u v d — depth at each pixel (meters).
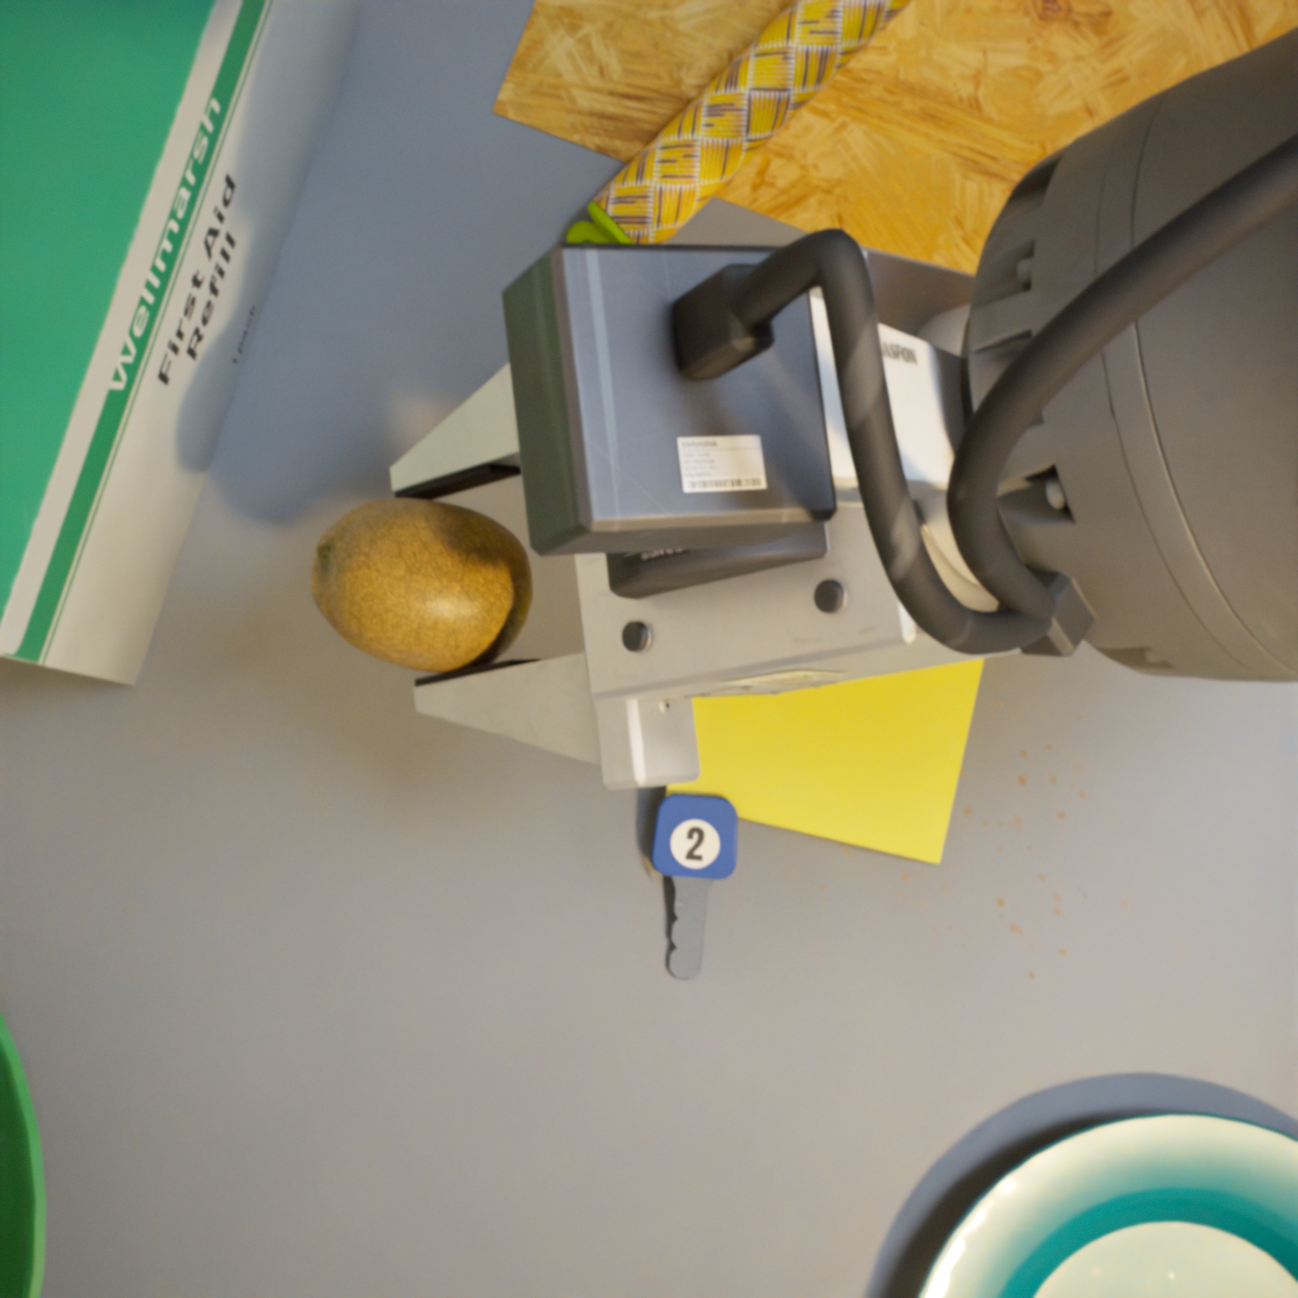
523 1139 0.559
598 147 0.578
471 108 0.580
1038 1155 0.540
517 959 0.562
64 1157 0.559
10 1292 0.523
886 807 0.556
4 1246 0.529
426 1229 0.557
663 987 0.562
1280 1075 0.559
